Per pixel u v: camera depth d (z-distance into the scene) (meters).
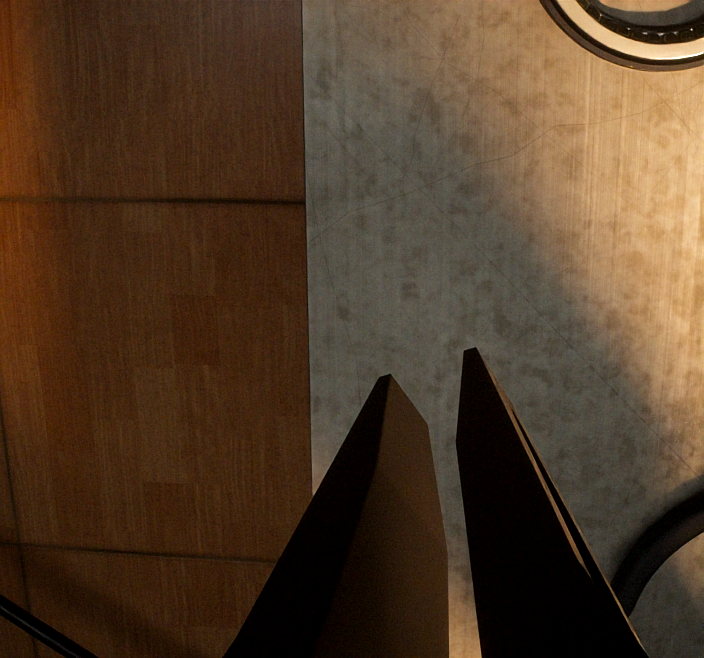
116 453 1.359
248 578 1.400
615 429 0.363
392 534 0.136
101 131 1.230
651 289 0.347
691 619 0.384
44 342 1.320
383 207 0.346
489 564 0.116
